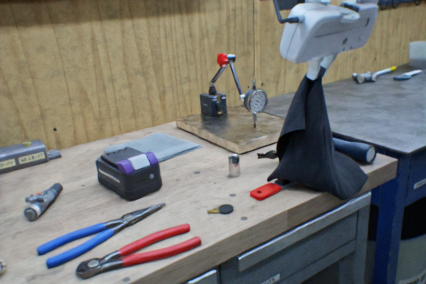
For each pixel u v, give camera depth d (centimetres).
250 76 122.1
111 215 62.4
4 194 72.5
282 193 65.6
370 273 108.5
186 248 51.8
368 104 113.1
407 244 103.8
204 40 109.1
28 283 48.3
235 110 107.1
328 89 134.1
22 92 86.4
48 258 51.1
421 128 91.2
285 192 65.9
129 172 65.0
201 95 103.7
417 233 129.8
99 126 98.4
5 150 83.6
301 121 63.2
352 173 70.3
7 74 83.9
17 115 87.1
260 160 79.5
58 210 65.2
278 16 52.0
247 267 58.2
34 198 62.9
